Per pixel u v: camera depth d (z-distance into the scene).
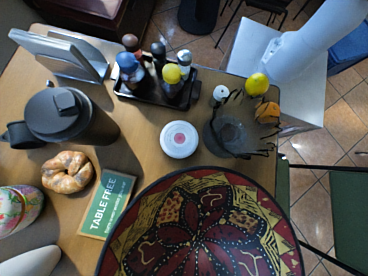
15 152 0.270
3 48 0.646
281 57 0.467
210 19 1.315
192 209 0.257
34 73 0.308
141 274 0.199
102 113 0.220
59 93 0.174
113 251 0.170
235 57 0.525
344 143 1.245
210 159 0.320
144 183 0.290
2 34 0.633
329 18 0.331
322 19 0.343
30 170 0.267
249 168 0.327
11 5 0.642
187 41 1.255
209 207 0.258
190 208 0.255
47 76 0.310
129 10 0.795
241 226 0.243
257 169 0.330
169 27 1.262
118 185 0.272
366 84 1.442
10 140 0.239
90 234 0.249
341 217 0.441
